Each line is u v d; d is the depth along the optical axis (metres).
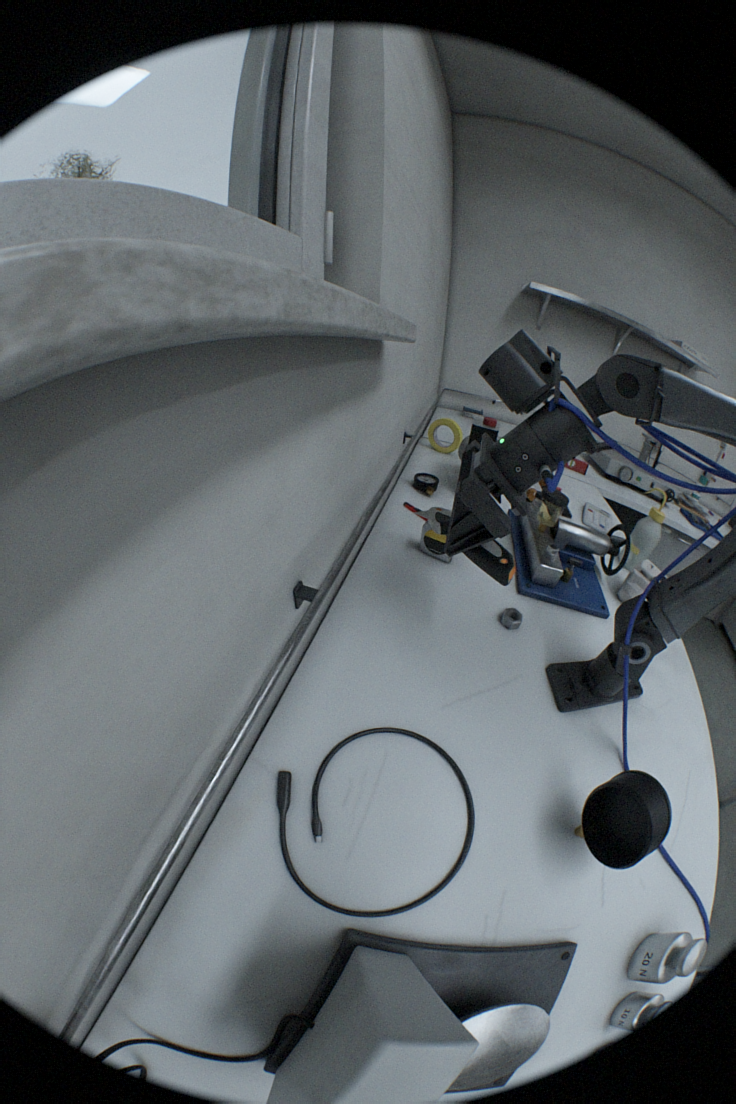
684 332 0.597
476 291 1.094
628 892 0.101
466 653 0.390
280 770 0.276
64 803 0.079
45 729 0.077
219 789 0.241
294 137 0.098
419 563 0.530
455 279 1.089
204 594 0.176
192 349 0.109
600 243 0.560
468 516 0.301
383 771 0.277
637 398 0.153
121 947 0.053
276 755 0.288
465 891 0.169
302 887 0.179
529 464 0.254
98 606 0.104
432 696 0.344
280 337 0.165
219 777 0.169
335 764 0.284
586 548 0.487
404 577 0.503
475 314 1.187
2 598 0.060
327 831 0.228
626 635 0.246
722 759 0.591
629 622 0.255
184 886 0.164
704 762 0.180
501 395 0.248
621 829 0.140
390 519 0.634
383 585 0.488
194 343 0.108
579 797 0.221
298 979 0.100
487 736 0.300
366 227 0.233
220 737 0.229
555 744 0.279
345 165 0.162
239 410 0.158
